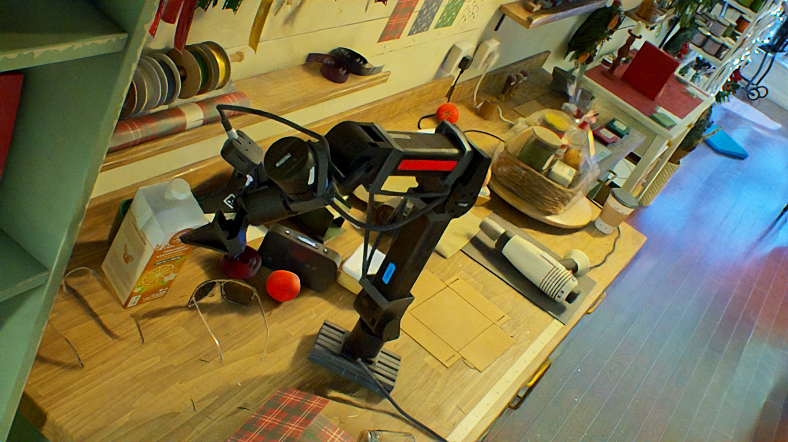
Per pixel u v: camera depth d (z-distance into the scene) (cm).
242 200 123.6
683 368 407.9
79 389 136.7
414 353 178.3
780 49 840.9
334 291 182.9
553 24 349.9
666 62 430.7
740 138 732.2
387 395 161.8
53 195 99.6
